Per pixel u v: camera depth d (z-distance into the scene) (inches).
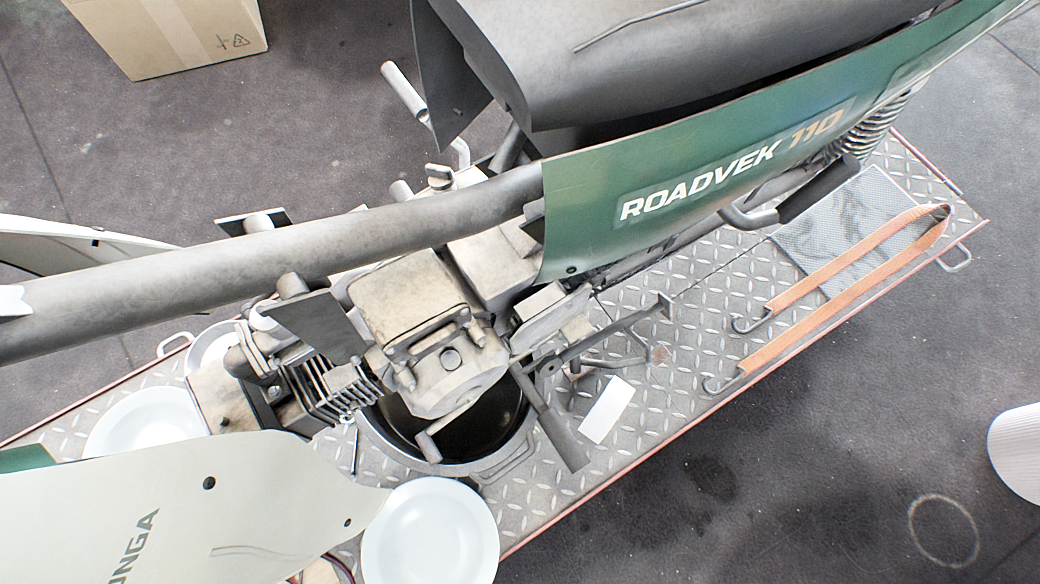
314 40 88.95
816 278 43.97
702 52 13.79
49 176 80.26
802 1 13.81
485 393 40.85
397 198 36.63
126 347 71.56
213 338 41.64
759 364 41.62
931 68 17.72
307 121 83.60
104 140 82.38
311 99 85.00
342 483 23.65
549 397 40.90
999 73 86.38
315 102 84.80
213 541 17.17
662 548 63.36
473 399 26.56
